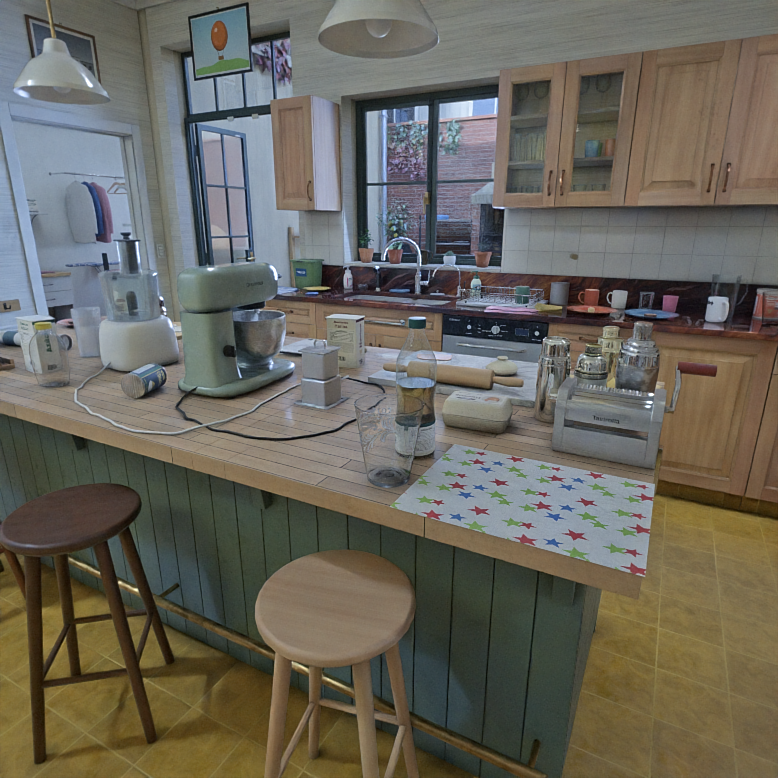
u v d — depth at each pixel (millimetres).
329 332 1756
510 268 3385
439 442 1165
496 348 2894
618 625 1873
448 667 1309
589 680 1647
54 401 1426
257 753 1418
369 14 1087
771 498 2506
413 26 1273
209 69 4065
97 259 6983
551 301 3164
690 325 2518
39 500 1417
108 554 1330
